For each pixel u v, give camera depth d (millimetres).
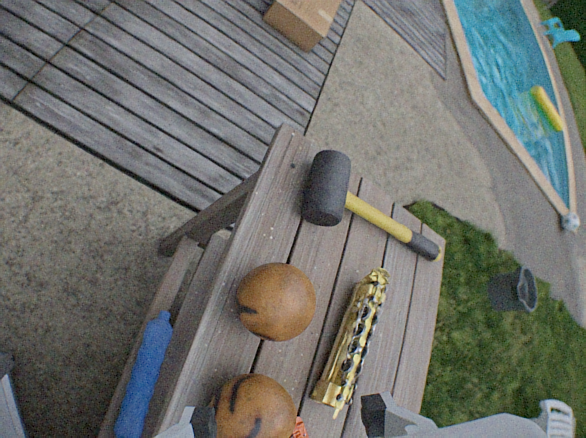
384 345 520
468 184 2331
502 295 2024
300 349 438
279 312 338
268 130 1441
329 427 429
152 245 1070
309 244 491
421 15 2759
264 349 411
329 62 1799
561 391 2519
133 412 626
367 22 2179
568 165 4515
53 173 947
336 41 1895
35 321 821
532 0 9535
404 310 565
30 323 812
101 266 966
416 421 137
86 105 1044
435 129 2262
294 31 1617
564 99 6379
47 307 850
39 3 1018
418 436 118
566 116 5859
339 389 414
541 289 2551
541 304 2638
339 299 495
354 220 553
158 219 1103
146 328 713
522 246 2665
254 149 1377
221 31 1450
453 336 1735
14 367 754
